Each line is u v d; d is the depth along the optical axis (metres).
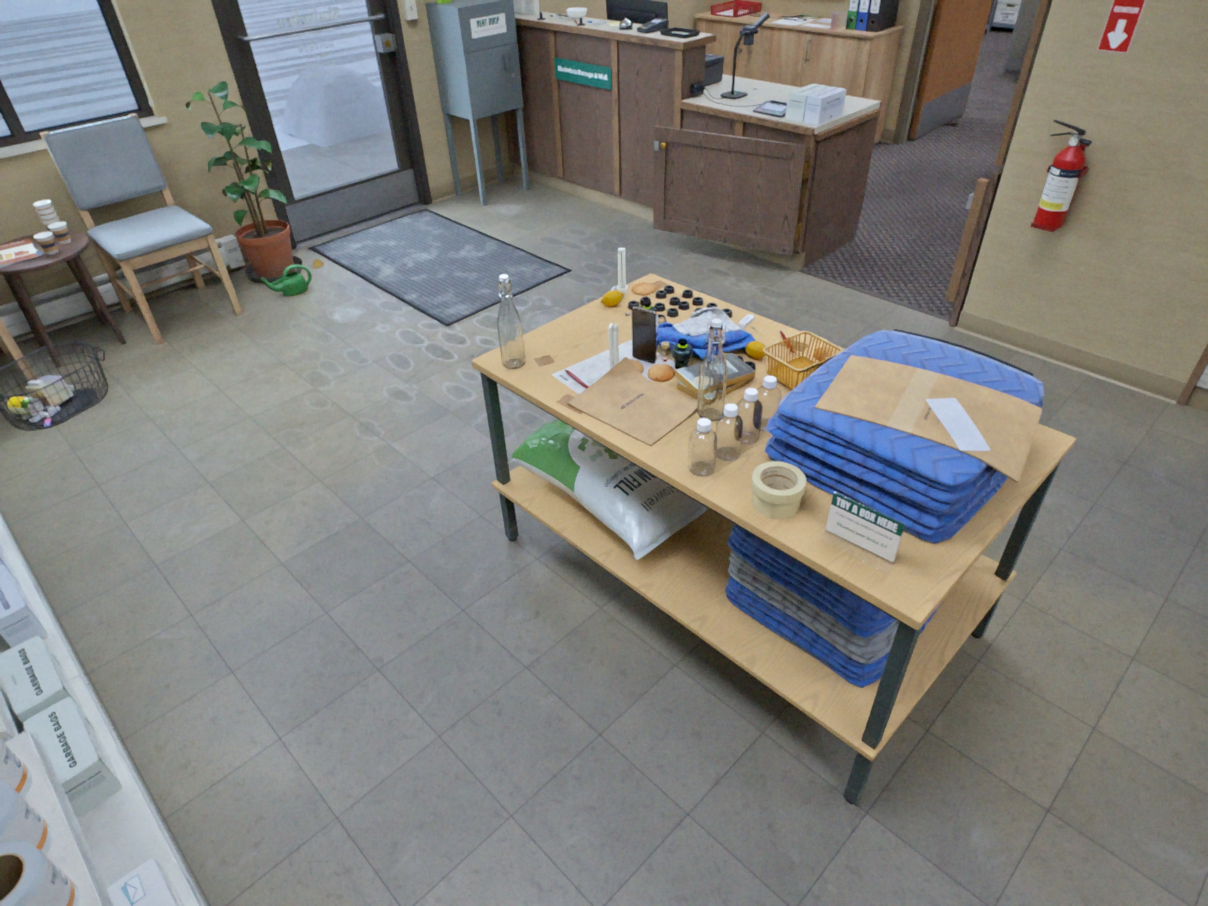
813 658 1.874
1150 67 2.667
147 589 2.482
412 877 1.749
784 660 1.872
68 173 3.594
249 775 1.960
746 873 1.731
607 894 1.706
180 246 3.666
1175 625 2.229
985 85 7.173
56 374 3.579
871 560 1.504
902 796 1.858
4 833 1.175
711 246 4.476
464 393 3.331
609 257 4.403
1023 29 7.275
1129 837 1.764
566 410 1.948
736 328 2.176
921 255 4.279
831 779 1.898
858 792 1.796
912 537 1.550
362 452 3.022
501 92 4.843
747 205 4.031
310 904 1.711
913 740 1.973
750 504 1.645
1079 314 3.203
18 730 1.831
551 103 4.941
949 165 5.446
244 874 1.767
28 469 3.009
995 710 2.032
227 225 4.331
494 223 4.876
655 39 4.100
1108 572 2.398
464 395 3.319
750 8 6.007
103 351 3.377
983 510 1.605
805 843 1.778
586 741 2.002
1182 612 2.265
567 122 4.915
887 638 1.768
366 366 3.539
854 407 1.622
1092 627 2.234
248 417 3.242
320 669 2.211
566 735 2.018
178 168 4.034
